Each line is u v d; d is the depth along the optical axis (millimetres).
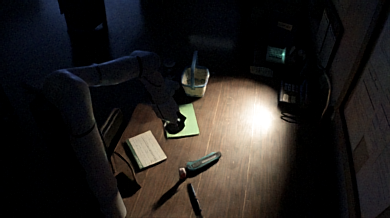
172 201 1213
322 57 1872
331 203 1208
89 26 3527
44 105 1835
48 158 2235
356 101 1208
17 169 2124
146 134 1470
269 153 1421
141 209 1177
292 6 2581
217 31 3837
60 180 2092
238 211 1186
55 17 4107
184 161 1372
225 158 1393
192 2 4515
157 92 976
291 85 1755
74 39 3615
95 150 779
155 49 3463
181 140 1466
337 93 1540
